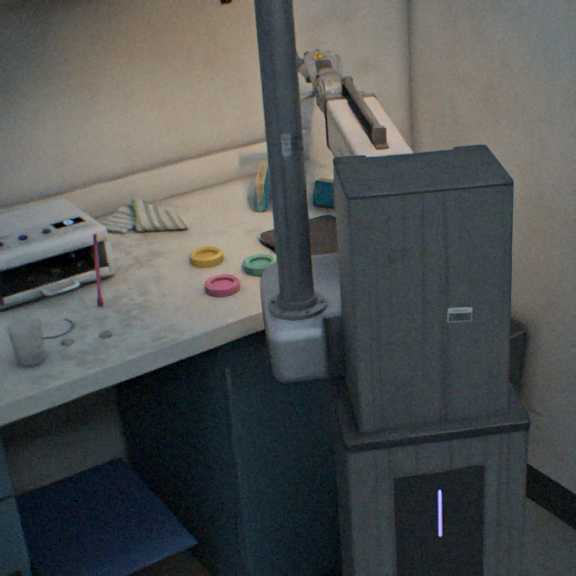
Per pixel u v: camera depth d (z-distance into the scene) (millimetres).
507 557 1688
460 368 1541
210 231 2262
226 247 2189
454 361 1534
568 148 2398
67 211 2098
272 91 1494
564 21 2292
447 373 1541
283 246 1602
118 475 2385
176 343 1853
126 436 2545
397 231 1427
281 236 1596
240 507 2126
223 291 1988
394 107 2770
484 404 1577
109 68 2261
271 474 2139
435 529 1633
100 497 2317
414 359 1520
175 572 2384
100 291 1952
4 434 2407
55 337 1873
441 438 1561
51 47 2171
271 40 1460
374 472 1568
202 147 2464
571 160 2402
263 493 2144
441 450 1573
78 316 1941
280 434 2117
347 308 1539
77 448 2537
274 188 1565
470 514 1633
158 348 1834
